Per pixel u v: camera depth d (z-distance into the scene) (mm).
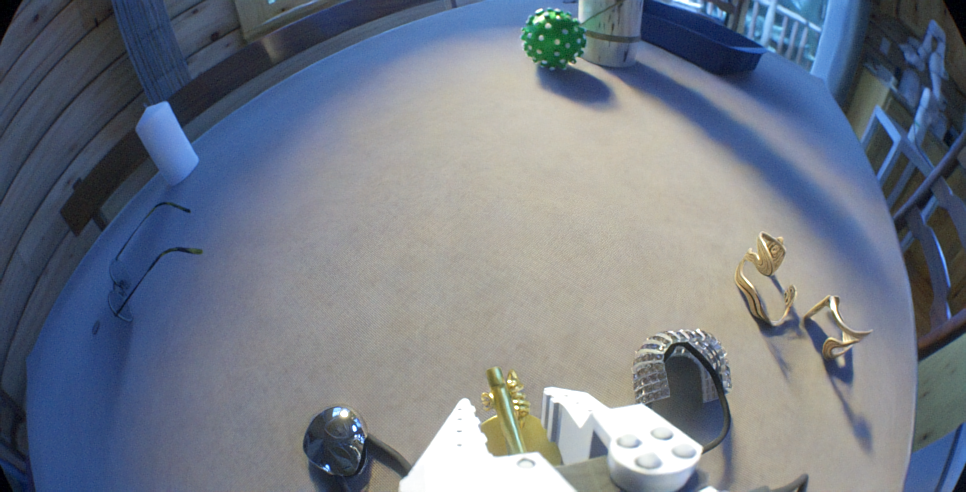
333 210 287
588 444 83
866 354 142
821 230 231
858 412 117
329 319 219
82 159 482
